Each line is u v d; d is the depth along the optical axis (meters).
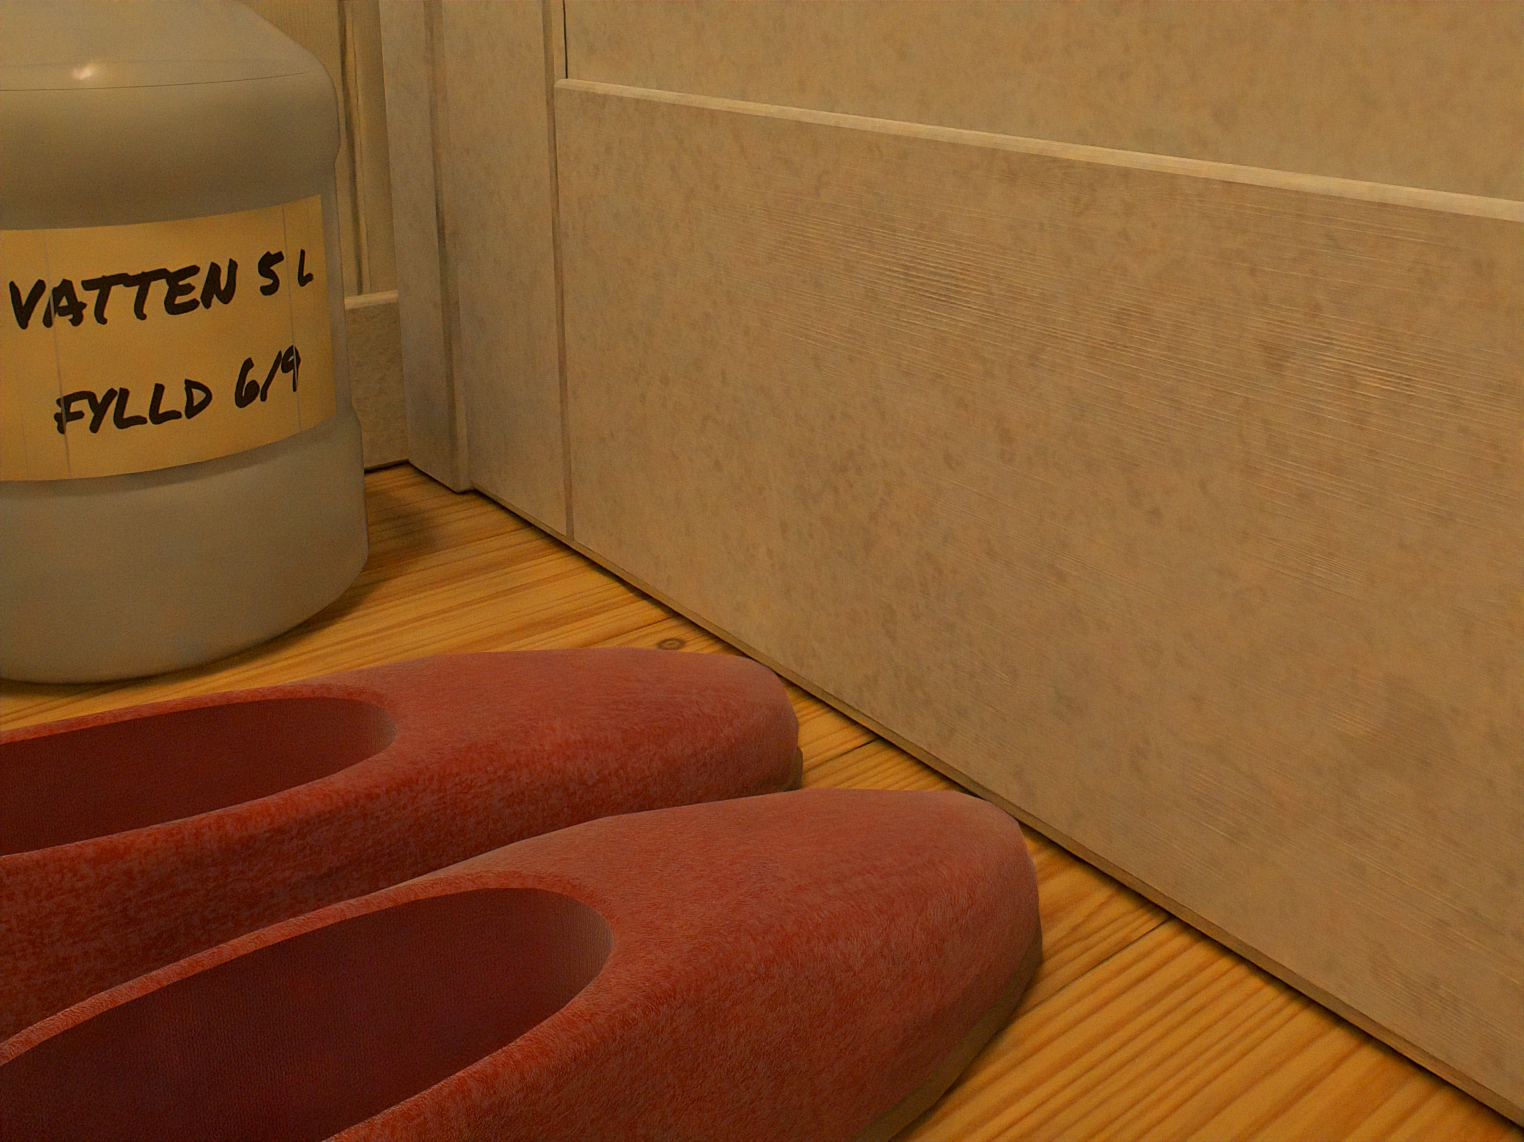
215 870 0.351
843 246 0.505
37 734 0.388
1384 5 0.351
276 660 0.593
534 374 0.693
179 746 0.409
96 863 0.338
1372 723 0.366
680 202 0.580
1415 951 0.364
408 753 0.394
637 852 0.353
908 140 0.473
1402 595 0.355
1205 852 0.412
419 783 0.384
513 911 0.339
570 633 0.615
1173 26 0.399
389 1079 0.331
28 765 0.387
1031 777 0.464
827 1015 0.332
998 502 0.460
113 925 0.339
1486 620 0.339
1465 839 0.350
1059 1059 0.378
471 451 0.758
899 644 0.507
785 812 0.378
